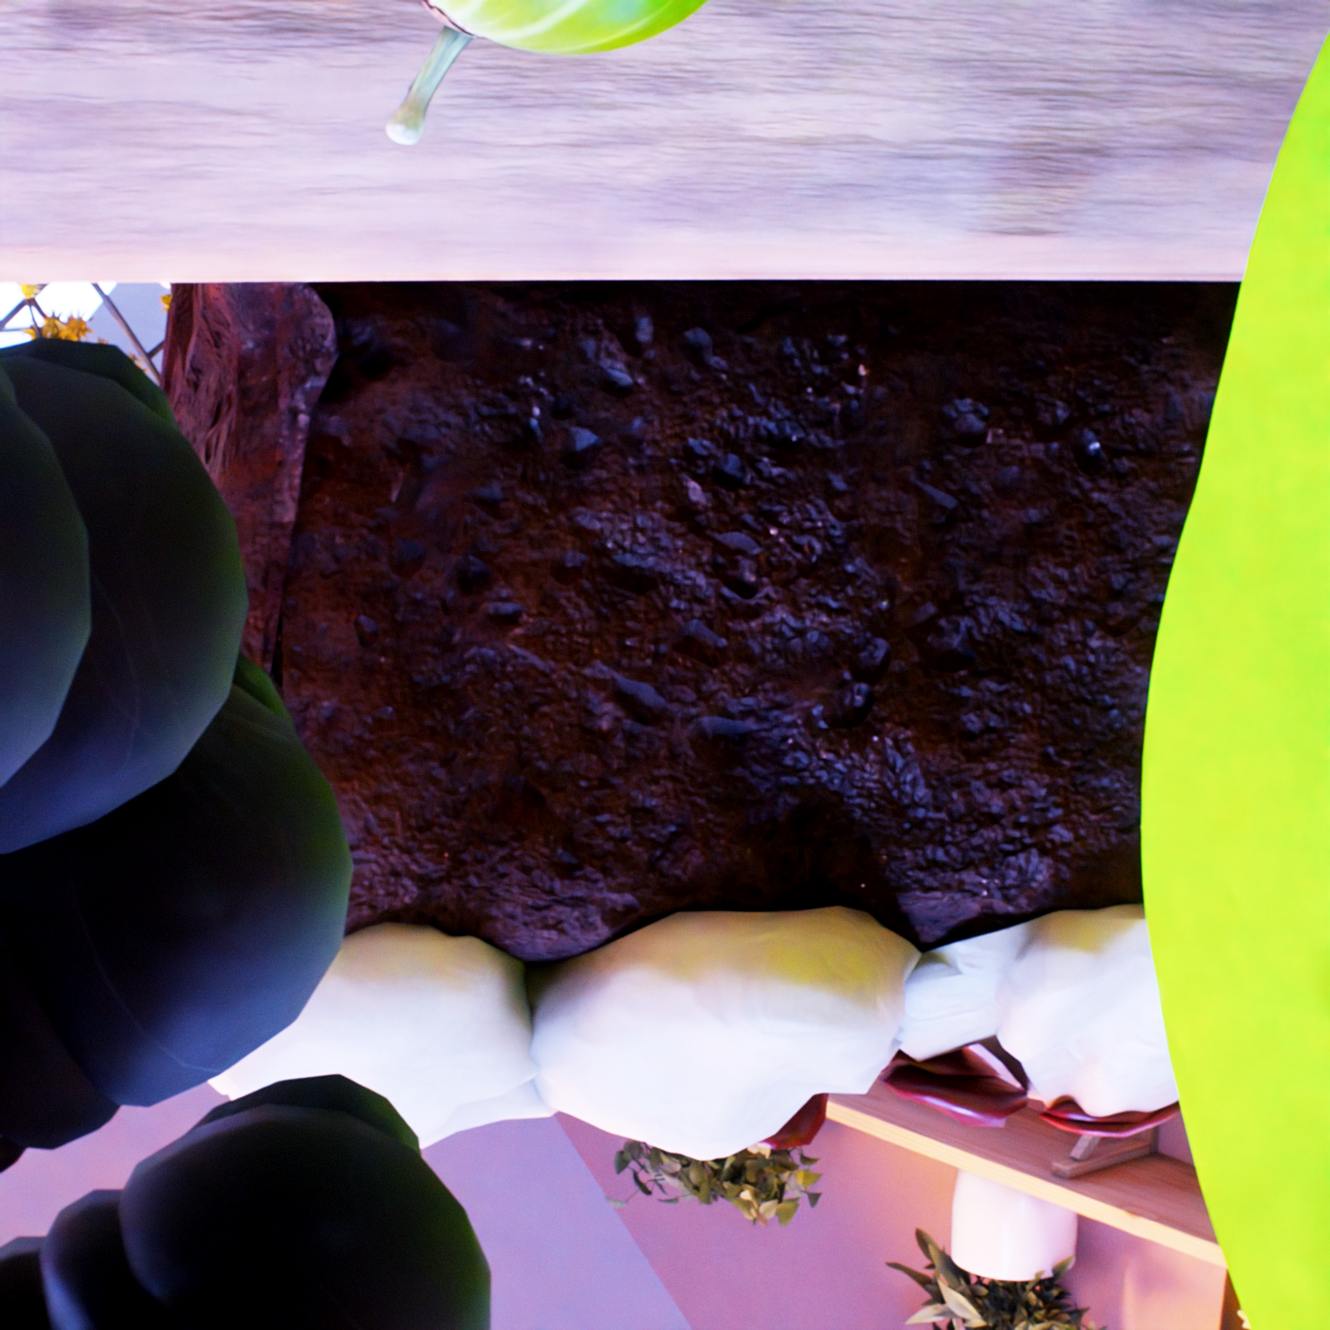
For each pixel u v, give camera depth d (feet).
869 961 0.975
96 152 0.731
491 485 0.941
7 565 0.224
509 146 0.751
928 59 0.758
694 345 0.949
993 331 0.972
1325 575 0.504
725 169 0.767
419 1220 0.366
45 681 0.230
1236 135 0.783
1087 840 0.991
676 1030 0.972
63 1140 0.346
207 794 0.335
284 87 0.725
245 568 0.932
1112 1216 14.619
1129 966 1.005
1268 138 0.784
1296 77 0.774
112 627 0.283
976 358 0.973
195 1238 0.359
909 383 0.967
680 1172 16.873
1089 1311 15.822
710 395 0.954
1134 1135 15.453
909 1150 16.690
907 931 1.009
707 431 0.955
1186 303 0.982
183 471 0.294
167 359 1.239
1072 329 0.971
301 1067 0.968
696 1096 1.000
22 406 0.287
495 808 0.957
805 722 0.961
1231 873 0.525
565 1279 18.153
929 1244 15.718
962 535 0.972
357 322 0.932
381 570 0.939
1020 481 0.972
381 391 0.935
